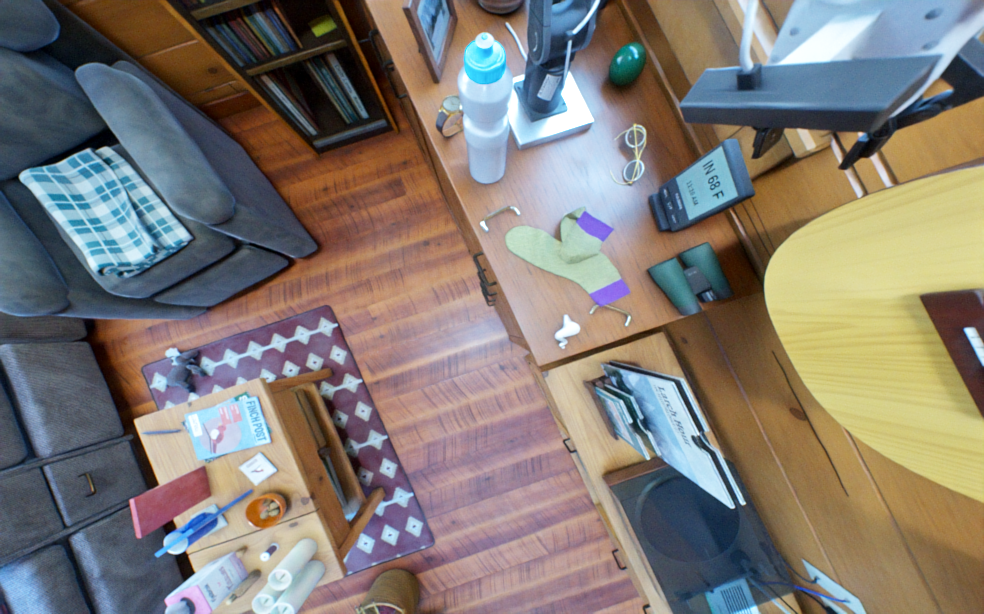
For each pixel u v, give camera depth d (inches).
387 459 54.99
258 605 33.27
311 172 57.88
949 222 8.36
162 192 32.69
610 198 20.66
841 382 12.77
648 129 20.90
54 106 32.87
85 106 34.83
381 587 50.14
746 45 6.28
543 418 55.63
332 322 56.17
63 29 34.32
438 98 21.00
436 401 55.78
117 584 43.59
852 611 26.21
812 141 13.91
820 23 7.05
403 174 57.87
